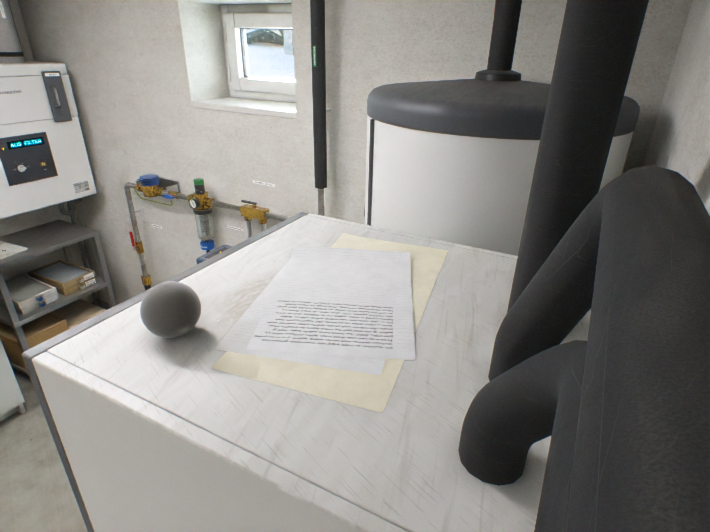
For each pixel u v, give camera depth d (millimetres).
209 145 2212
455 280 739
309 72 1812
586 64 458
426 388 505
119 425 494
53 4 2344
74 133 2469
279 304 654
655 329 143
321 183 1868
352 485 392
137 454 500
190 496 478
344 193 1953
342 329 601
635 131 1379
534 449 432
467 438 400
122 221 2783
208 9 2129
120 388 497
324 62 1680
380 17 1603
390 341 580
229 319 622
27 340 2533
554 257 432
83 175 2563
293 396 489
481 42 1483
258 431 445
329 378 516
